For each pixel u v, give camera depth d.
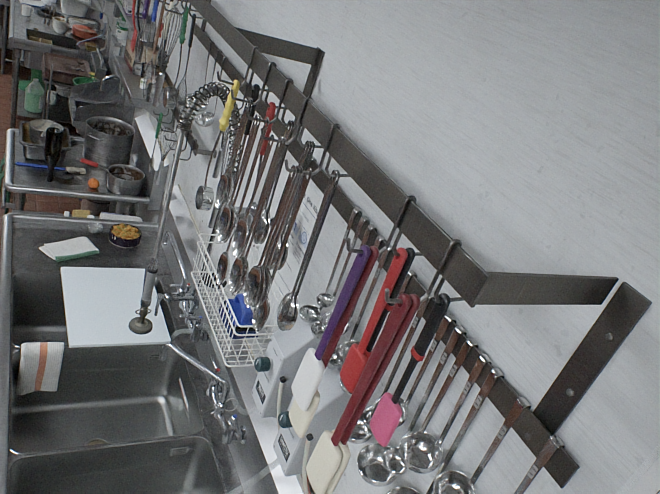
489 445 1.050
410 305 0.771
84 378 2.230
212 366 2.161
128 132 3.555
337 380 1.424
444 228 1.186
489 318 1.066
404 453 1.147
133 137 3.479
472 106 1.133
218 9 2.538
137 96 2.906
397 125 1.345
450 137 1.184
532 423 0.927
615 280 0.838
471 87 1.138
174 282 2.672
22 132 3.253
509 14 1.062
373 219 1.411
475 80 1.130
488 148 1.090
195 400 2.111
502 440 0.980
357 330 1.447
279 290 1.828
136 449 1.877
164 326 2.373
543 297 0.786
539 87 0.994
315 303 1.641
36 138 3.259
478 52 1.127
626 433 0.828
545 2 0.992
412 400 1.246
